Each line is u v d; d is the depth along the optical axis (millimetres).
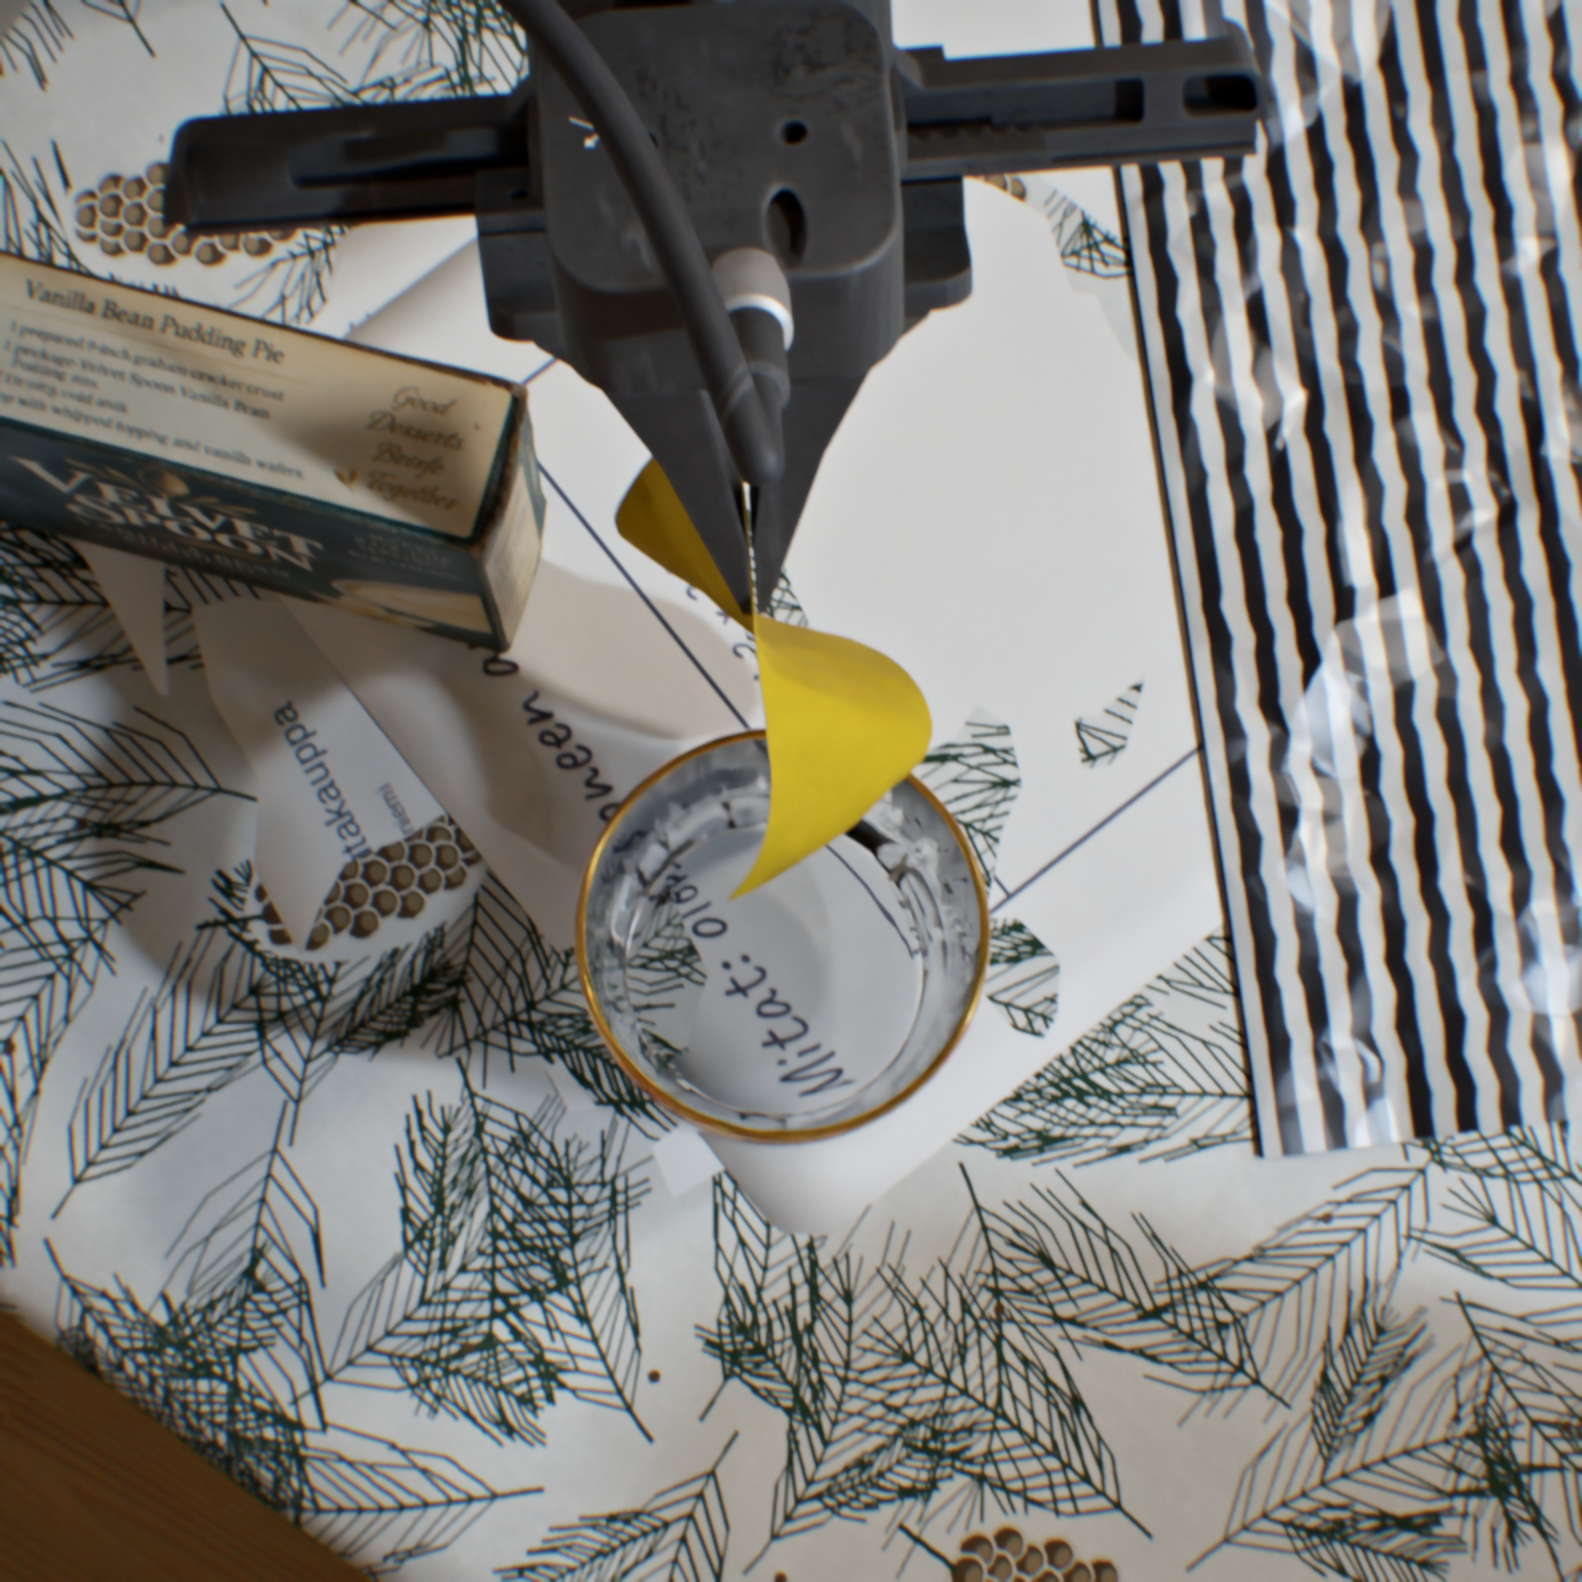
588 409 768
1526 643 764
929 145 569
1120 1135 750
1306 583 765
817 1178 747
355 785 756
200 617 760
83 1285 738
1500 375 772
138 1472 1476
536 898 754
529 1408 735
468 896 753
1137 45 578
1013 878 756
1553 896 757
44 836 753
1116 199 776
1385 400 771
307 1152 744
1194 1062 753
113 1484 1475
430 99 577
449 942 752
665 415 593
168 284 770
